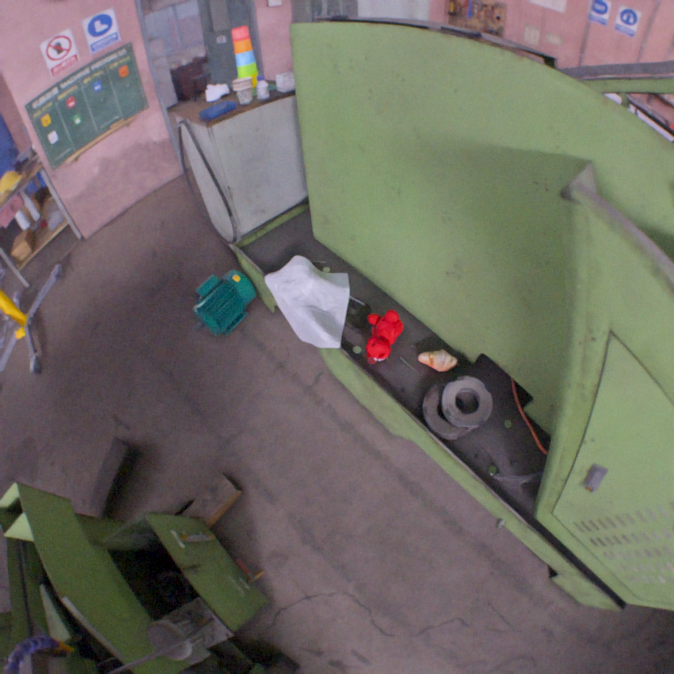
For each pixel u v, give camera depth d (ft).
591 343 1.128
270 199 4.544
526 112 1.357
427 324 3.733
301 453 3.891
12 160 7.607
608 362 1.085
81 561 1.417
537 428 3.054
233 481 3.701
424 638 2.534
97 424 4.041
